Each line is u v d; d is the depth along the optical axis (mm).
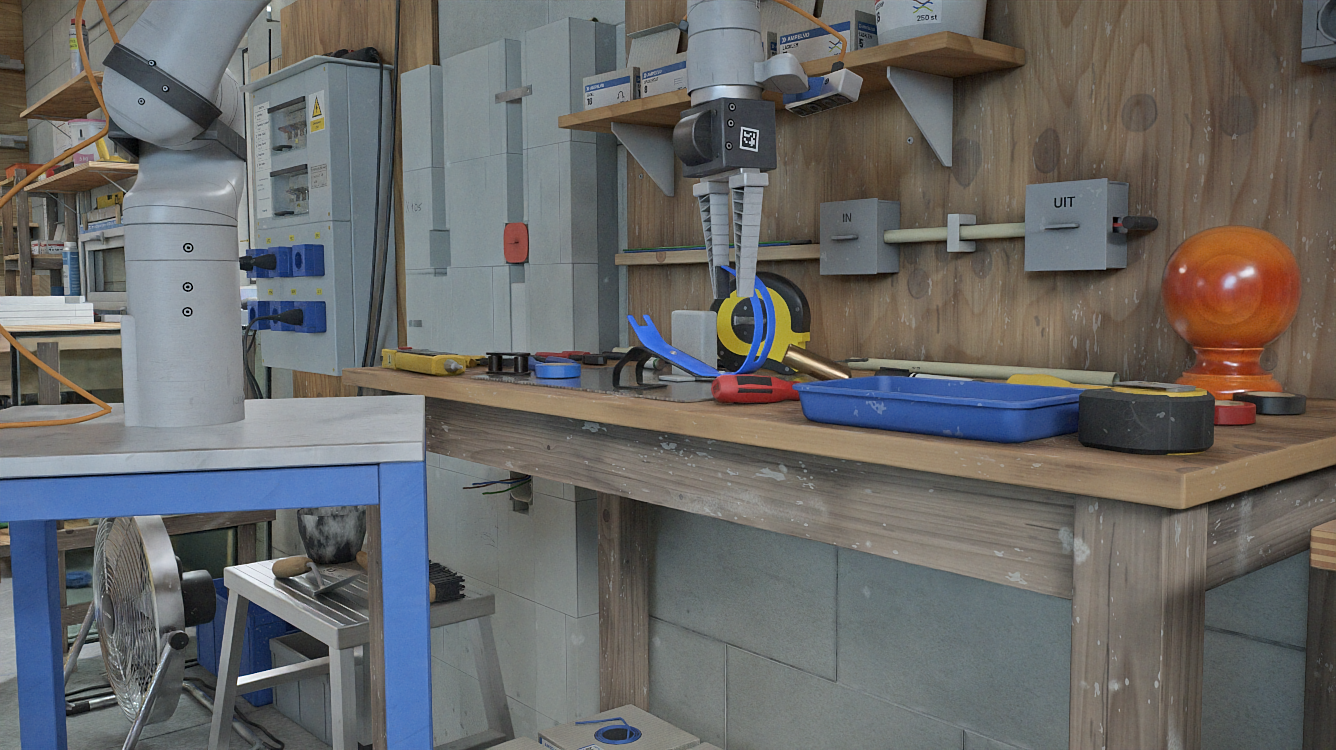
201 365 927
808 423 856
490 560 2053
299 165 2464
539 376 1275
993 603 1327
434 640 2246
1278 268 934
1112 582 677
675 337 1254
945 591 1381
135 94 886
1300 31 1017
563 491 1853
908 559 823
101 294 4342
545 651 1923
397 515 826
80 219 4819
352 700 1649
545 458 1198
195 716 2482
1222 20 1070
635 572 1760
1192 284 958
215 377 936
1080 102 1188
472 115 2016
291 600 1787
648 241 1771
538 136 1853
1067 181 1152
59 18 4958
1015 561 753
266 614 2526
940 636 1390
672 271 1729
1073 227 1147
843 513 871
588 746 1583
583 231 1811
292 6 2844
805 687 1579
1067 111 1200
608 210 1842
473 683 2129
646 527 1770
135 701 2406
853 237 1367
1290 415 885
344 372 1498
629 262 1744
